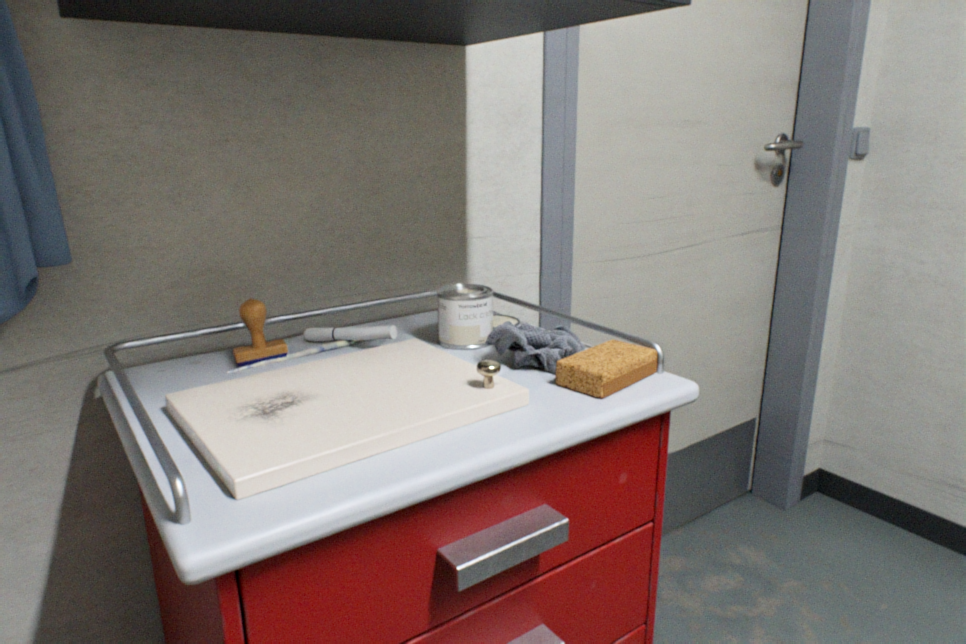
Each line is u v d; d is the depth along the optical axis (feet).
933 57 5.354
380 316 3.439
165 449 1.721
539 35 3.613
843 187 5.744
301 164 3.025
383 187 3.285
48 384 2.643
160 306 2.817
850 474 6.502
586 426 2.122
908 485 6.073
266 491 1.729
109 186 2.610
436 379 2.324
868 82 5.644
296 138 2.986
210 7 2.228
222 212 2.875
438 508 1.923
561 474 2.196
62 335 2.633
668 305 5.363
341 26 2.672
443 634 2.049
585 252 4.697
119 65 2.539
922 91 5.456
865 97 5.670
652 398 2.304
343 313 3.314
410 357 2.550
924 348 5.770
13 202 2.324
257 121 2.874
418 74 3.256
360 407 2.097
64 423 2.707
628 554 2.517
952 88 5.284
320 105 3.015
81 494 2.805
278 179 2.981
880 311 6.016
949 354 5.620
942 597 5.270
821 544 5.951
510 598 2.189
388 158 3.265
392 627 1.924
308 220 3.103
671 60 4.758
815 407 6.414
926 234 5.609
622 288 5.003
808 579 5.495
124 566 2.975
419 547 1.915
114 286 2.699
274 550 1.574
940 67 5.326
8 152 2.289
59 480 2.744
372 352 2.612
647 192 4.924
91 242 2.618
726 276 5.729
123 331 2.756
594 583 2.435
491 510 2.048
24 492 2.680
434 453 1.921
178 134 2.709
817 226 5.757
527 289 3.973
